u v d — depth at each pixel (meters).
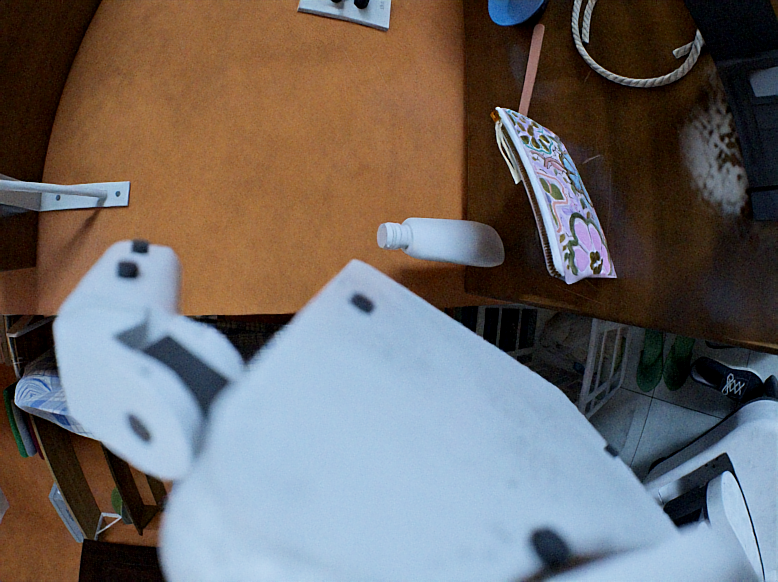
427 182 0.394
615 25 0.181
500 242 0.342
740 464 0.317
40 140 0.161
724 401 0.586
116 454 0.919
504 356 0.091
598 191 0.237
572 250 0.190
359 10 0.315
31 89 0.116
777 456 0.236
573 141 0.253
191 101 0.258
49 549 0.514
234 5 0.252
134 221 0.250
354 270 0.074
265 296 0.322
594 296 0.246
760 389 0.452
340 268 0.356
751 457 0.297
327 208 0.342
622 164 0.212
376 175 0.363
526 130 0.222
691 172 0.158
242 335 0.704
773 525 0.173
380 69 0.348
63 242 0.210
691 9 0.089
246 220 0.305
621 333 0.938
